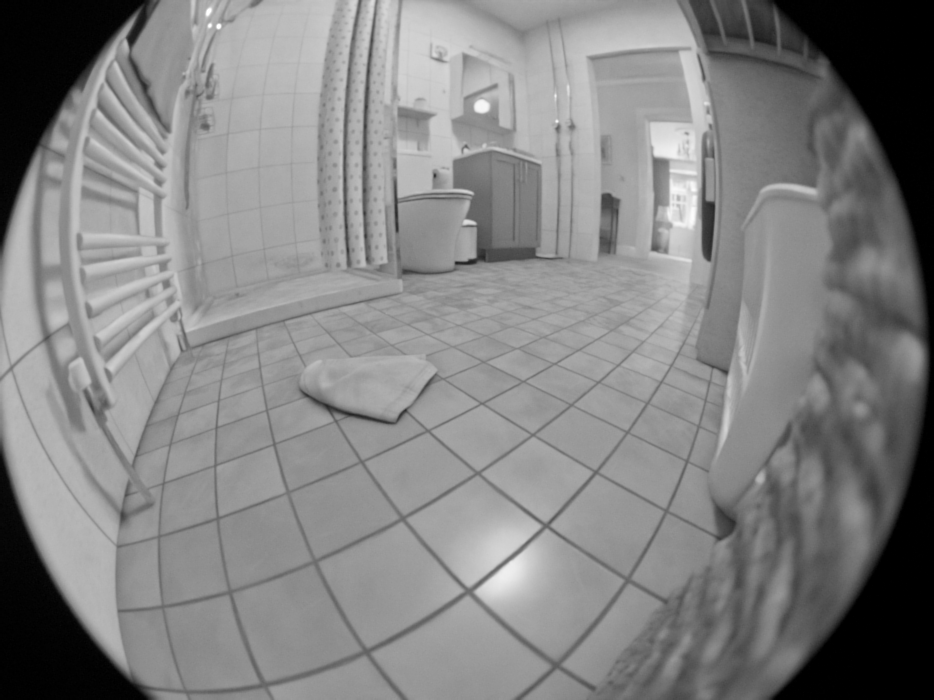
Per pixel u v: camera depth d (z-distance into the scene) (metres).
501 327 0.745
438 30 1.314
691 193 5.207
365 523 0.241
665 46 0.906
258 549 0.189
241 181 1.101
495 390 0.470
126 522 0.134
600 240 3.641
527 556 0.208
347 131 0.766
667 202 5.562
